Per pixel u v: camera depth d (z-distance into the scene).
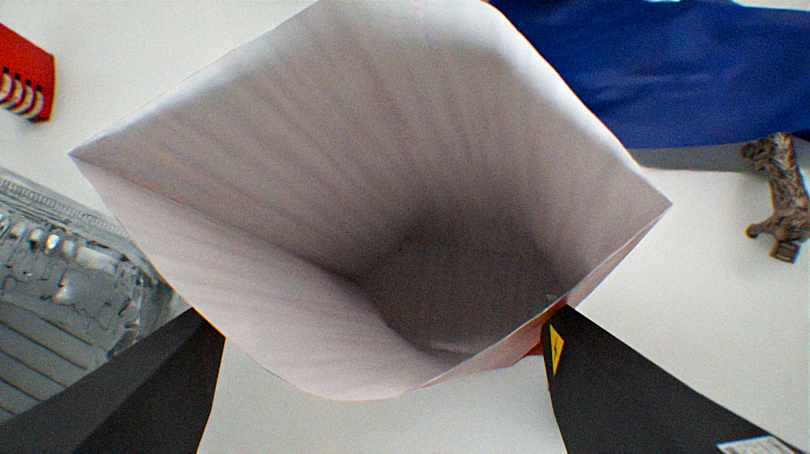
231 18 0.361
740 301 0.285
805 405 0.272
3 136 0.374
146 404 0.092
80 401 0.086
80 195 0.357
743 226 0.290
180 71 0.360
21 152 0.370
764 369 0.278
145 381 0.091
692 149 0.301
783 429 0.272
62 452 0.075
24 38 0.356
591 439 0.103
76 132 0.365
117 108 0.363
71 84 0.372
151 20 0.370
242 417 0.316
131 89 0.364
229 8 0.362
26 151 0.369
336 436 0.306
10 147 0.372
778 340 0.279
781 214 0.252
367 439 0.303
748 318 0.283
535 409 0.292
